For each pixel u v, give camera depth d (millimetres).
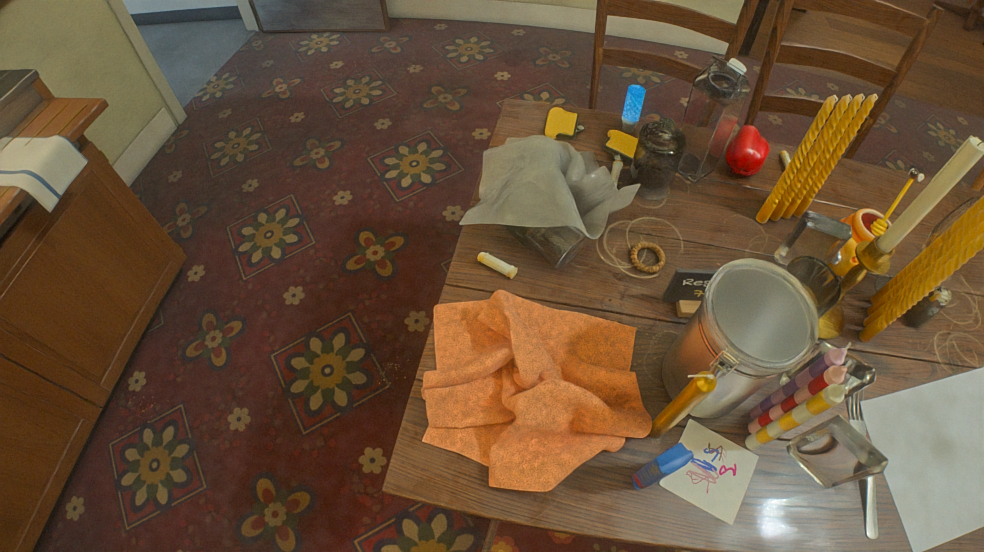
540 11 2424
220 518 1132
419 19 2595
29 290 954
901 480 492
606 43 2399
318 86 2238
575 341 627
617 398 566
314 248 1657
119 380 1351
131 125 1846
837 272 659
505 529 743
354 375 1384
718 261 699
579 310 659
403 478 534
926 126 2055
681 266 696
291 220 1736
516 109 913
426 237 1671
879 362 589
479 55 2337
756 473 519
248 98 2221
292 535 1116
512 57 2319
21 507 941
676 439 551
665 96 2124
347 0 2362
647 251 713
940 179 396
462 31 2490
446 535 1125
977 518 451
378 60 2347
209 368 1393
